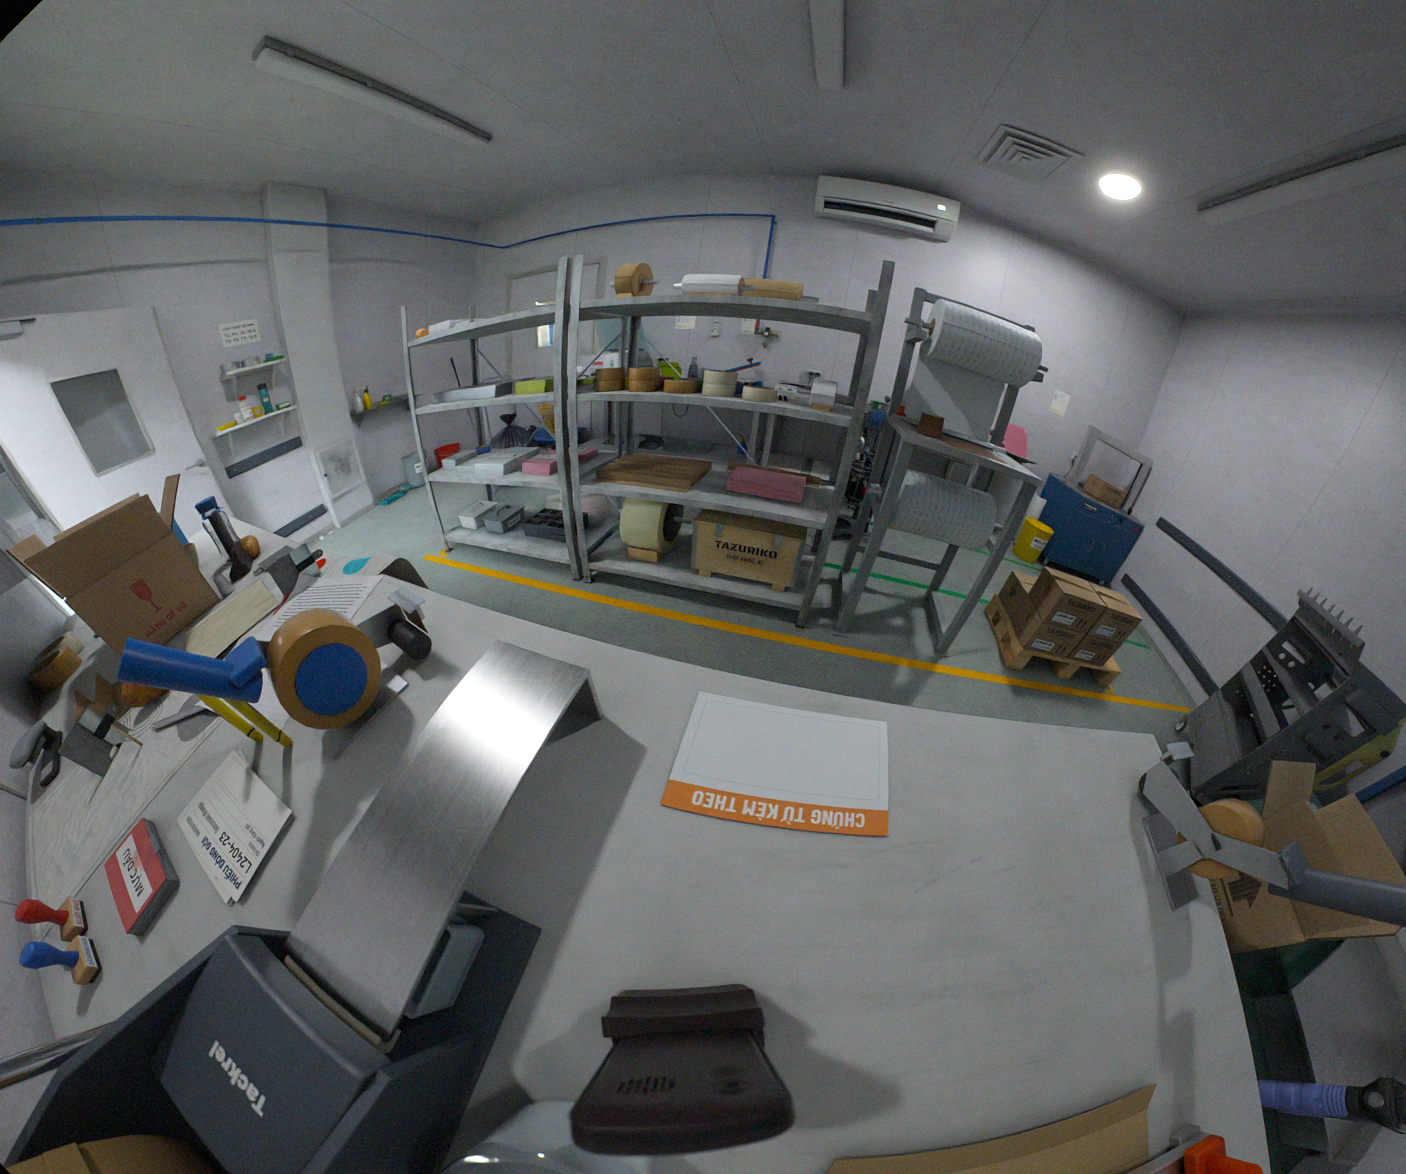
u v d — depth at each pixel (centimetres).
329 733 20.9
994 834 23.0
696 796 25.6
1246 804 11.5
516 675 24.7
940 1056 8.3
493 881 17.0
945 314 83.2
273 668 14.8
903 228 147.6
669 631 151.0
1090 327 153.2
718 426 298.9
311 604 33.3
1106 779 26.1
